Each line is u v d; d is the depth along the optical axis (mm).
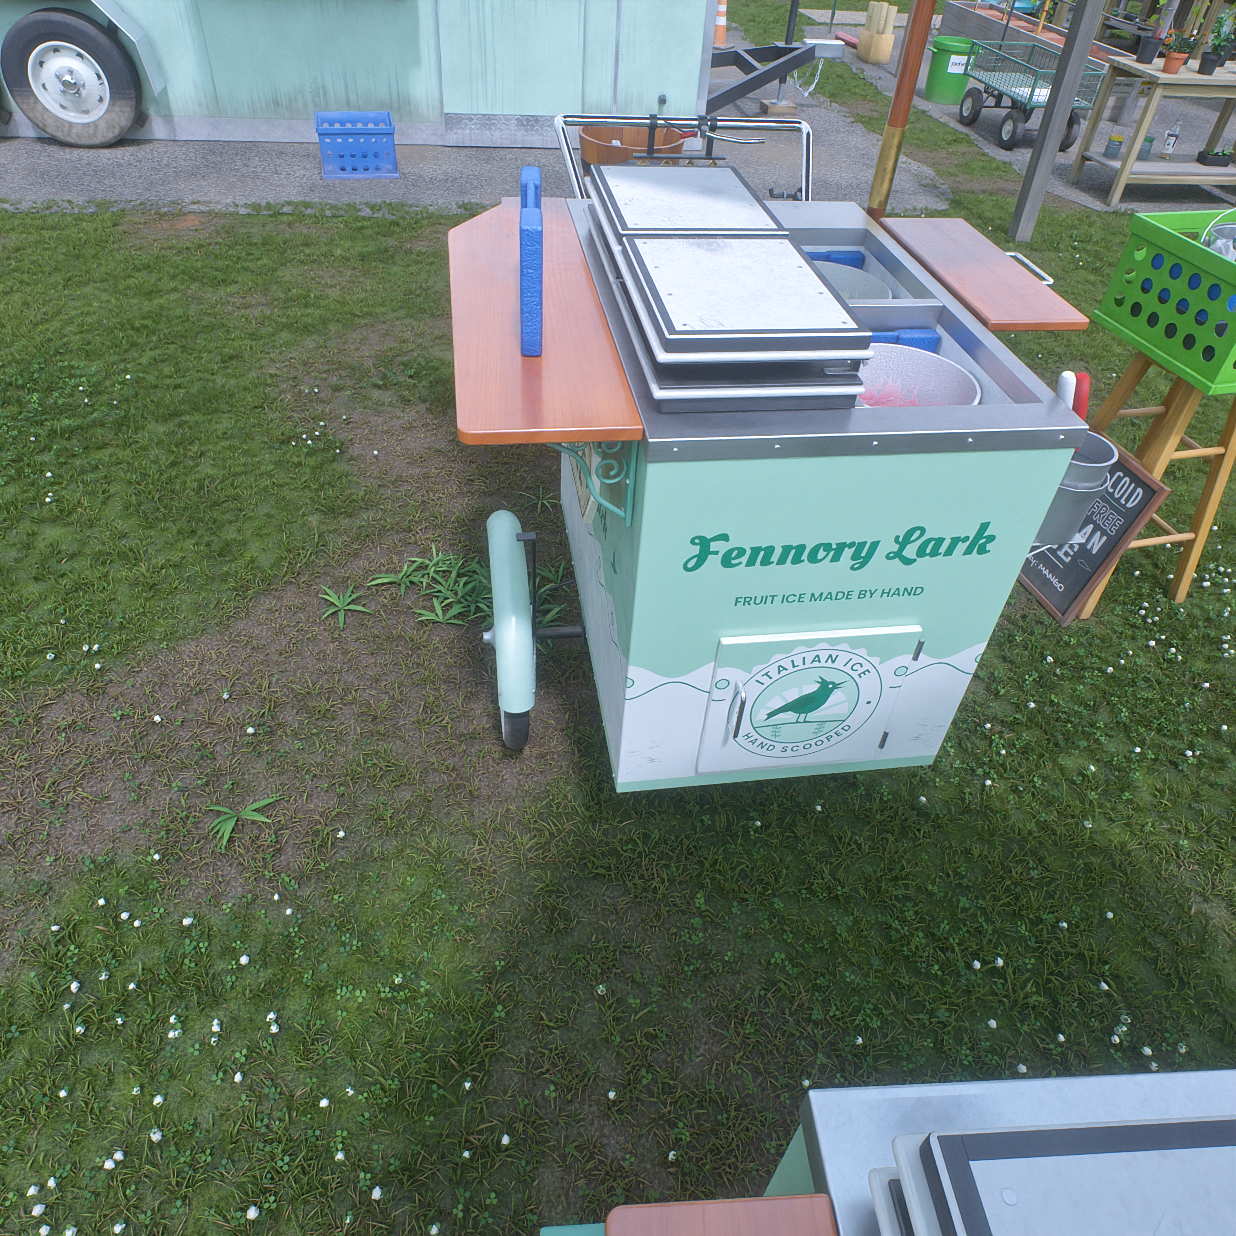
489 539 1908
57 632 2334
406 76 5541
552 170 5560
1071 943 1862
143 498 2814
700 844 1988
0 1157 1464
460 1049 1625
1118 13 10539
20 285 3882
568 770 2119
